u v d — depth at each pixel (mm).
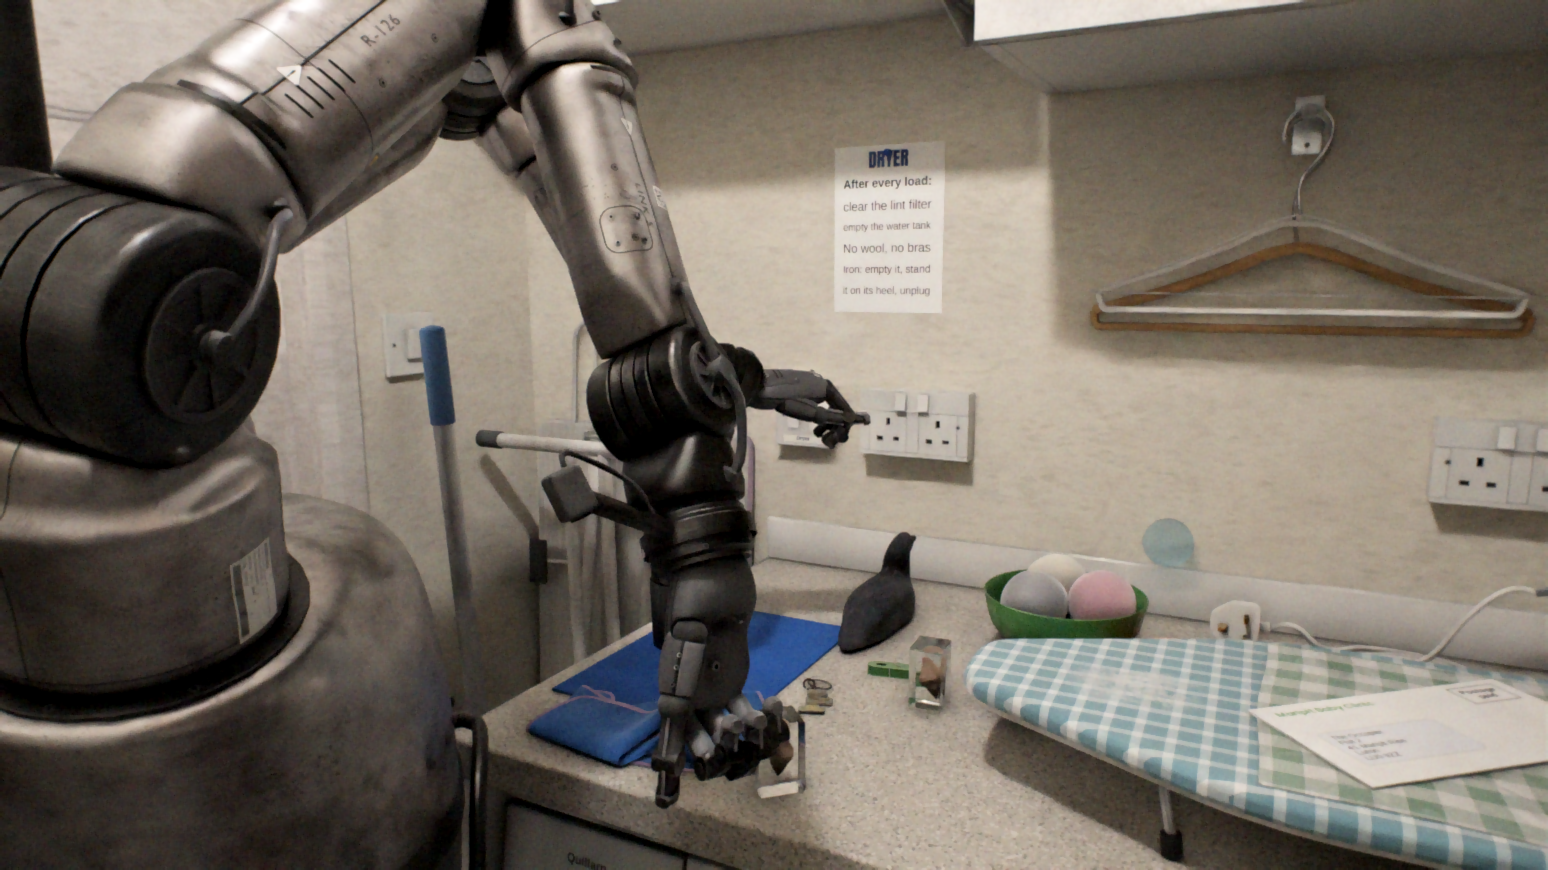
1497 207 954
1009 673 774
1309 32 844
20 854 429
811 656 1031
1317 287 1036
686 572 525
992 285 1198
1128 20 810
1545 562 981
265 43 464
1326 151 967
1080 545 1197
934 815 734
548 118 567
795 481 1371
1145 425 1140
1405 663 788
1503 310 940
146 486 416
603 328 562
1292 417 1067
